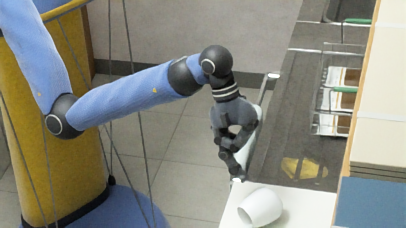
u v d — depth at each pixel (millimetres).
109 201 3522
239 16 4137
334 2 3269
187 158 3950
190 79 2307
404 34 1408
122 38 4408
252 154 2726
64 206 3417
